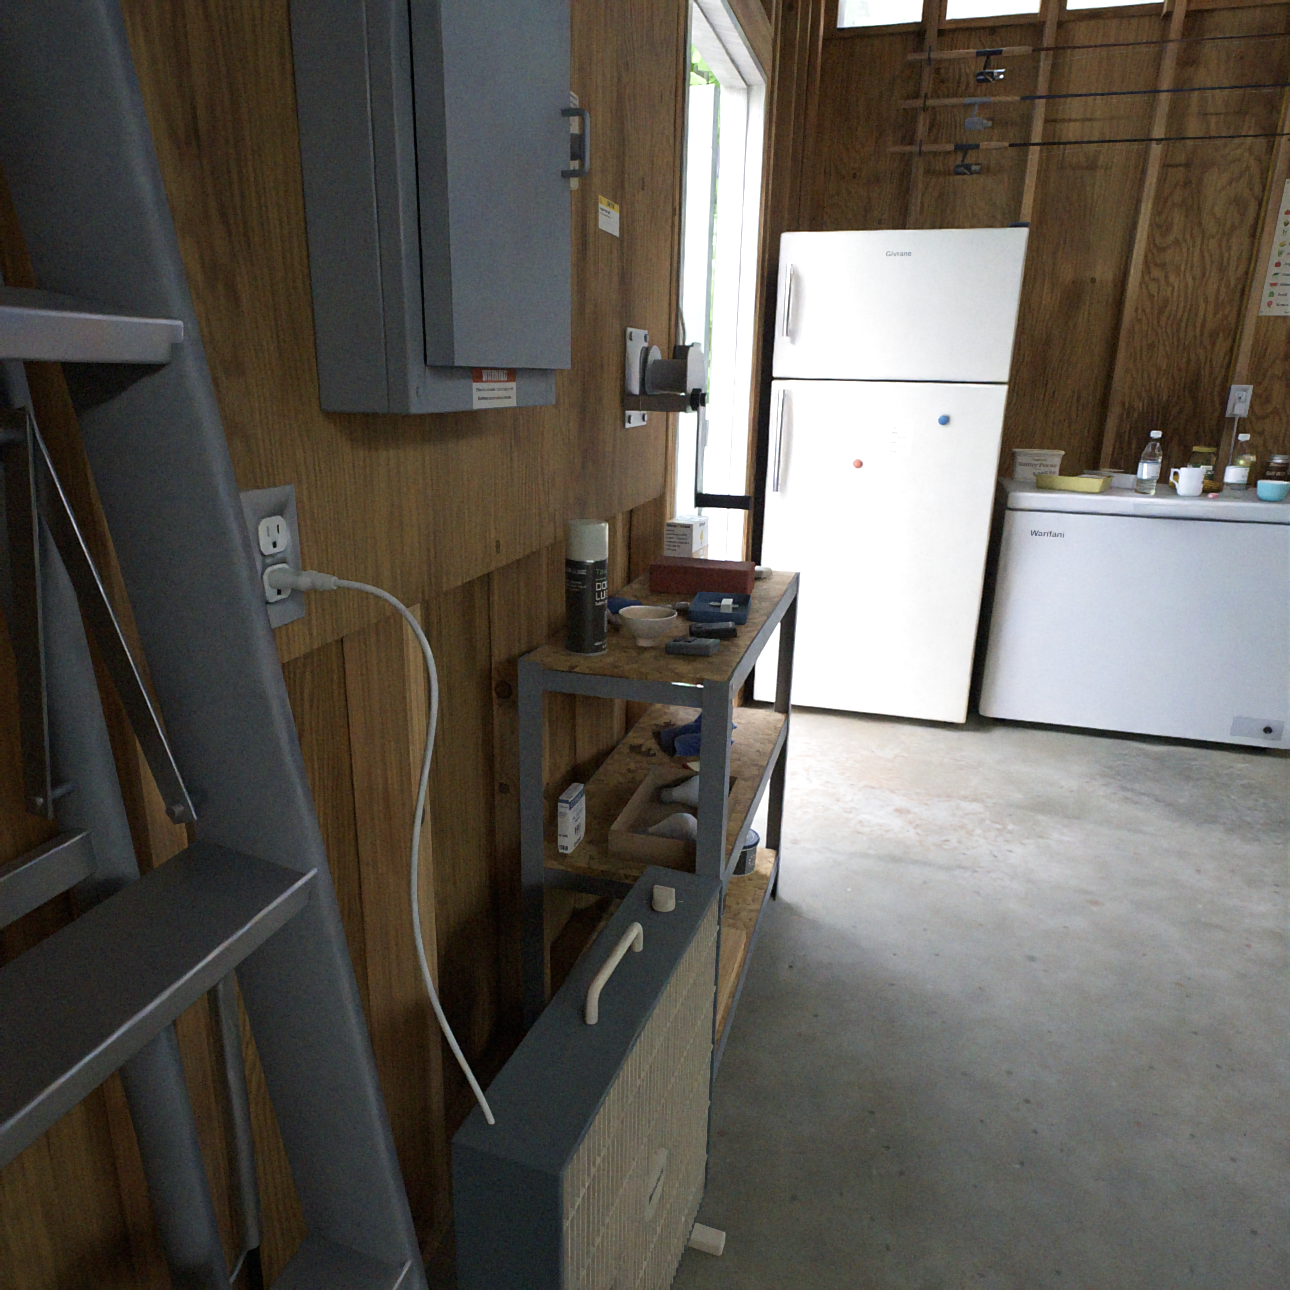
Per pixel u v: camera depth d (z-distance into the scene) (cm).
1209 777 303.2
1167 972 202.6
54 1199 80.0
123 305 46.5
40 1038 41.2
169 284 46.4
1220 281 350.4
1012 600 328.0
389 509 100.7
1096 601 320.6
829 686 343.7
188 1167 68.8
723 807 136.8
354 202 80.9
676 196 201.6
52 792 57.0
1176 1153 155.3
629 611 150.6
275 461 82.1
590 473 162.0
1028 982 198.1
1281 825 271.4
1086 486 318.7
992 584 341.8
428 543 109.6
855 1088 167.5
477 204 86.5
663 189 187.4
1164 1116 163.0
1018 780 297.6
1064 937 214.3
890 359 307.9
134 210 44.7
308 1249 65.1
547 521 145.0
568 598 140.4
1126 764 312.0
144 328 44.6
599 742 198.1
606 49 149.4
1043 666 331.2
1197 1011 190.3
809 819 268.4
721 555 325.9
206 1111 83.9
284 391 82.3
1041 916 222.5
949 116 359.9
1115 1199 146.3
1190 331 357.2
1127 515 312.6
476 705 150.9
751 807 168.9
